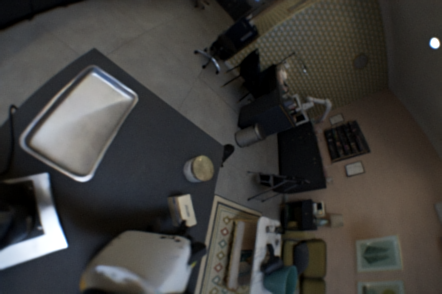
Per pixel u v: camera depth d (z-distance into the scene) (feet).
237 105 7.900
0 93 1.121
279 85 6.563
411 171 4.170
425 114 3.969
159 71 4.607
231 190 5.477
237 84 8.808
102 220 0.705
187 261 0.457
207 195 1.426
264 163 8.144
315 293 4.009
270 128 6.873
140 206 0.930
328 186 7.280
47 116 0.578
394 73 5.612
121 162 0.929
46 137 0.563
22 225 0.275
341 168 7.215
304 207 6.673
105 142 0.858
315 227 6.189
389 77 6.080
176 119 1.437
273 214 7.261
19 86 1.434
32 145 0.485
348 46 5.822
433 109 3.313
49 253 0.396
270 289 2.834
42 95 0.572
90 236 0.612
